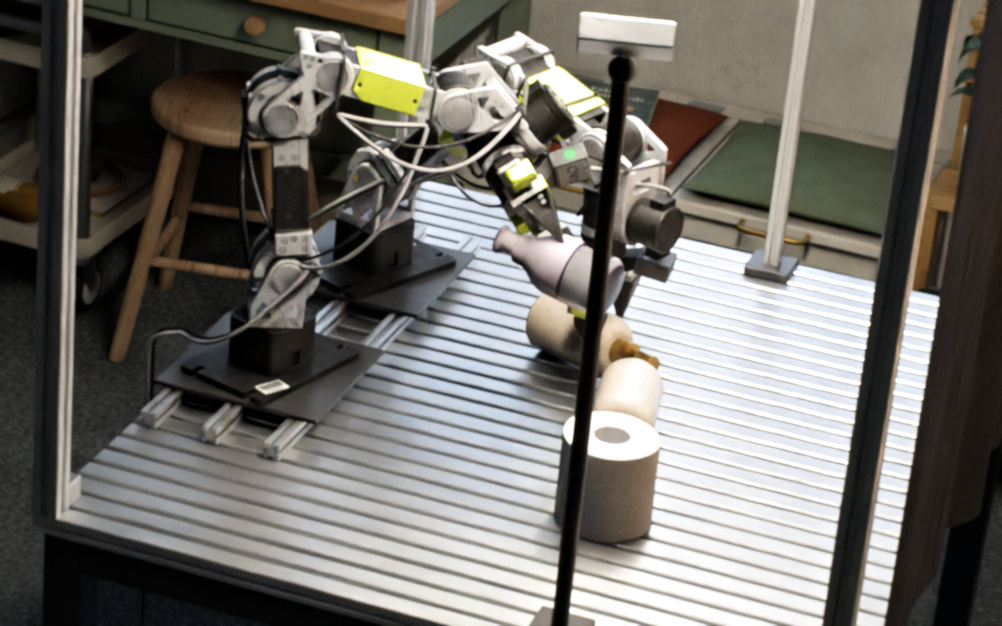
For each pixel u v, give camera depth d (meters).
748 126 4.991
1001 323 3.179
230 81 5.067
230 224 5.608
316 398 3.367
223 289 5.348
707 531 3.220
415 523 3.181
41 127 2.935
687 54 5.190
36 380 3.059
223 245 5.519
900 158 2.625
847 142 4.934
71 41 2.892
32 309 5.209
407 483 3.260
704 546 3.190
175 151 4.936
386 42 4.641
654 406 3.348
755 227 4.726
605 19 2.710
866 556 2.817
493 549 3.153
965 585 3.920
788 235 4.710
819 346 3.663
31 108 5.628
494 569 3.108
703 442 3.409
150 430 3.320
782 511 3.275
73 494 3.153
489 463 3.319
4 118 5.559
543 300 3.551
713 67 5.180
